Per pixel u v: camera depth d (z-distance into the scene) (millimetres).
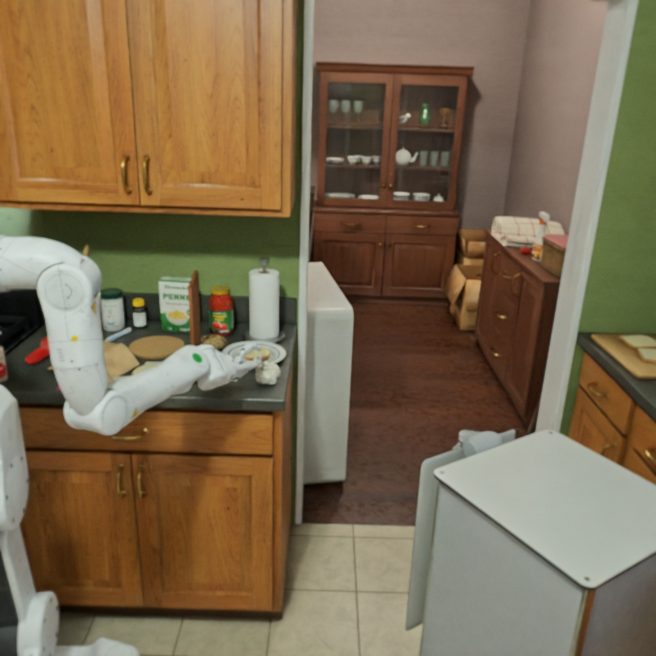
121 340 2153
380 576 2414
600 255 2278
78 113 1801
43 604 1416
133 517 1951
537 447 1656
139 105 1791
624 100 2093
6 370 1835
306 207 2214
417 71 4933
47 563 2016
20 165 1859
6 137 1824
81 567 2021
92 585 2055
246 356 2000
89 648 1670
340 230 5272
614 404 2117
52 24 1720
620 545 1301
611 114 2101
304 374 2450
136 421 1832
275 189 1873
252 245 2271
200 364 1502
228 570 2023
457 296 4882
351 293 5466
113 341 2142
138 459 1877
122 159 1814
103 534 1975
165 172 1863
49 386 1810
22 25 1721
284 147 1849
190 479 1908
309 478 2897
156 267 2301
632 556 1271
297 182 2192
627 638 1396
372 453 3235
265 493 1918
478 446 1637
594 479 1524
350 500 2856
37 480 1907
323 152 5164
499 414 3676
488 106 5372
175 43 1735
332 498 2866
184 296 2191
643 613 1400
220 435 1847
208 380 1540
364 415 3612
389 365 4287
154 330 2250
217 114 1800
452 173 5218
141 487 1912
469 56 5235
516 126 5377
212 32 1725
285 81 1786
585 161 2288
